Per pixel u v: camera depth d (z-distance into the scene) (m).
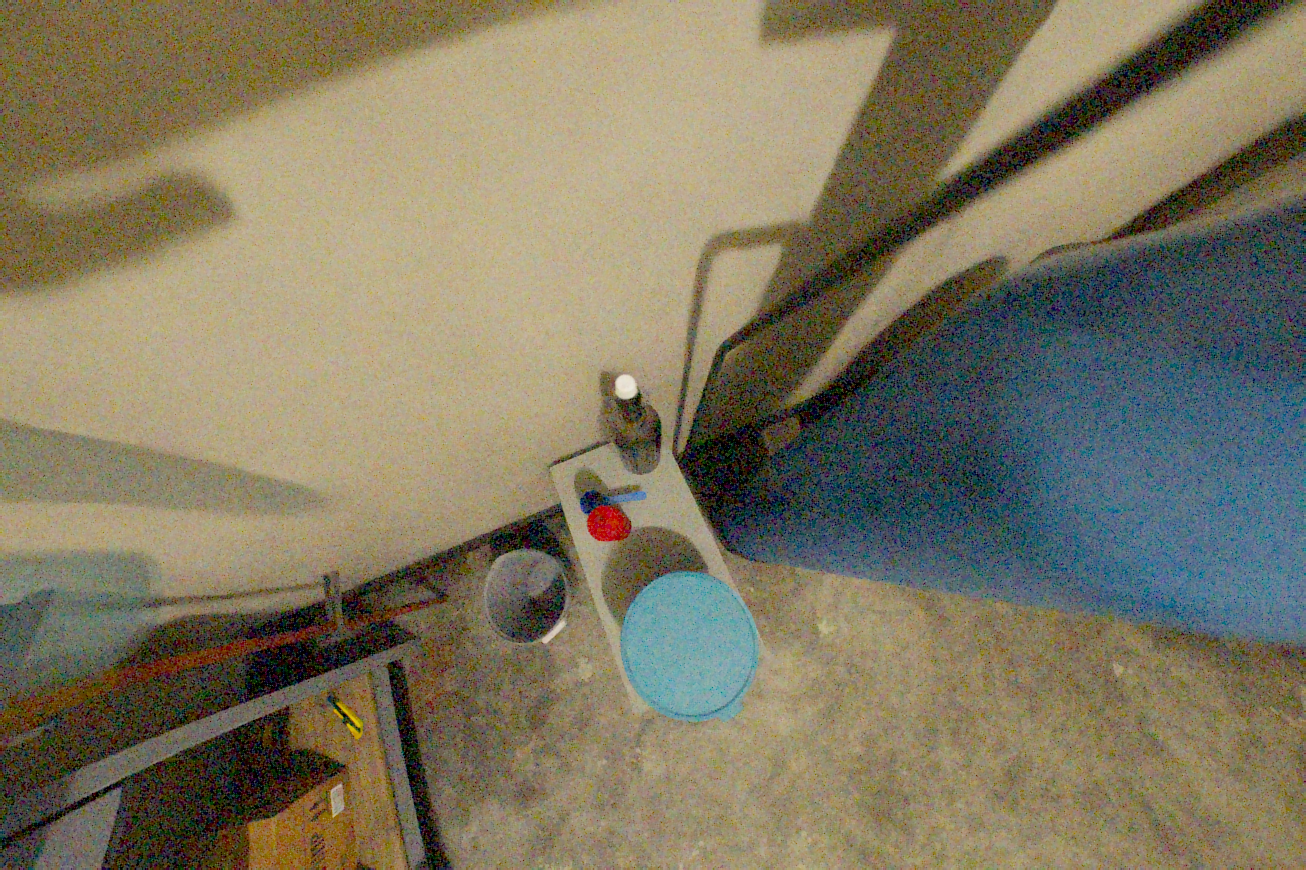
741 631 0.399
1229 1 0.056
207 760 0.731
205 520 0.354
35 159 0.104
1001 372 0.178
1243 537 0.112
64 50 0.091
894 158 0.285
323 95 0.123
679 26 0.150
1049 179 0.409
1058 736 0.864
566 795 0.910
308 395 0.269
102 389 0.180
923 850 0.800
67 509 0.246
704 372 0.576
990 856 0.780
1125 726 0.855
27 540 0.257
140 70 0.097
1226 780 0.797
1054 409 0.154
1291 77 0.405
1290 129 0.580
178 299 0.161
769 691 0.979
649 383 0.530
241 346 0.204
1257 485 0.107
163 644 0.712
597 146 0.192
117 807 0.382
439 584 1.152
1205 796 0.788
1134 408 0.129
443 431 0.413
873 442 0.289
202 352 0.193
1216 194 0.810
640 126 0.191
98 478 0.234
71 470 0.217
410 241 0.198
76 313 0.144
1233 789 0.790
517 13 0.126
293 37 0.105
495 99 0.152
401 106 0.139
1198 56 0.060
